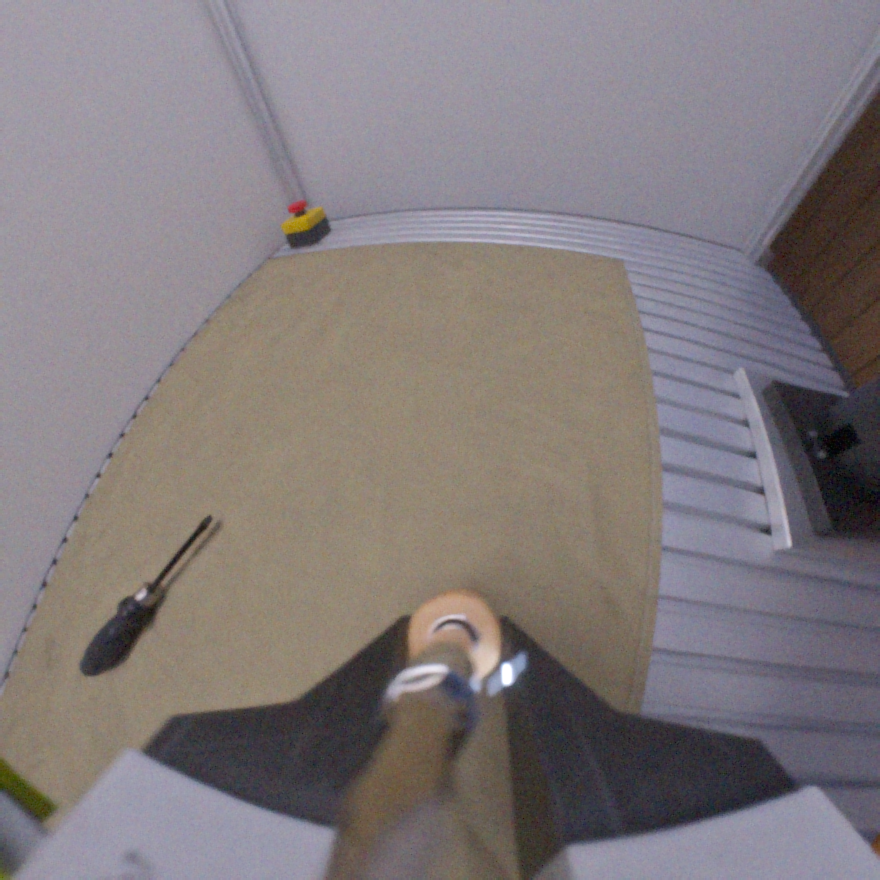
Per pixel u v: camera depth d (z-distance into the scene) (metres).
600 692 0.127
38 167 0.131
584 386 0.224
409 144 0.363
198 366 0.335
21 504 0.194
